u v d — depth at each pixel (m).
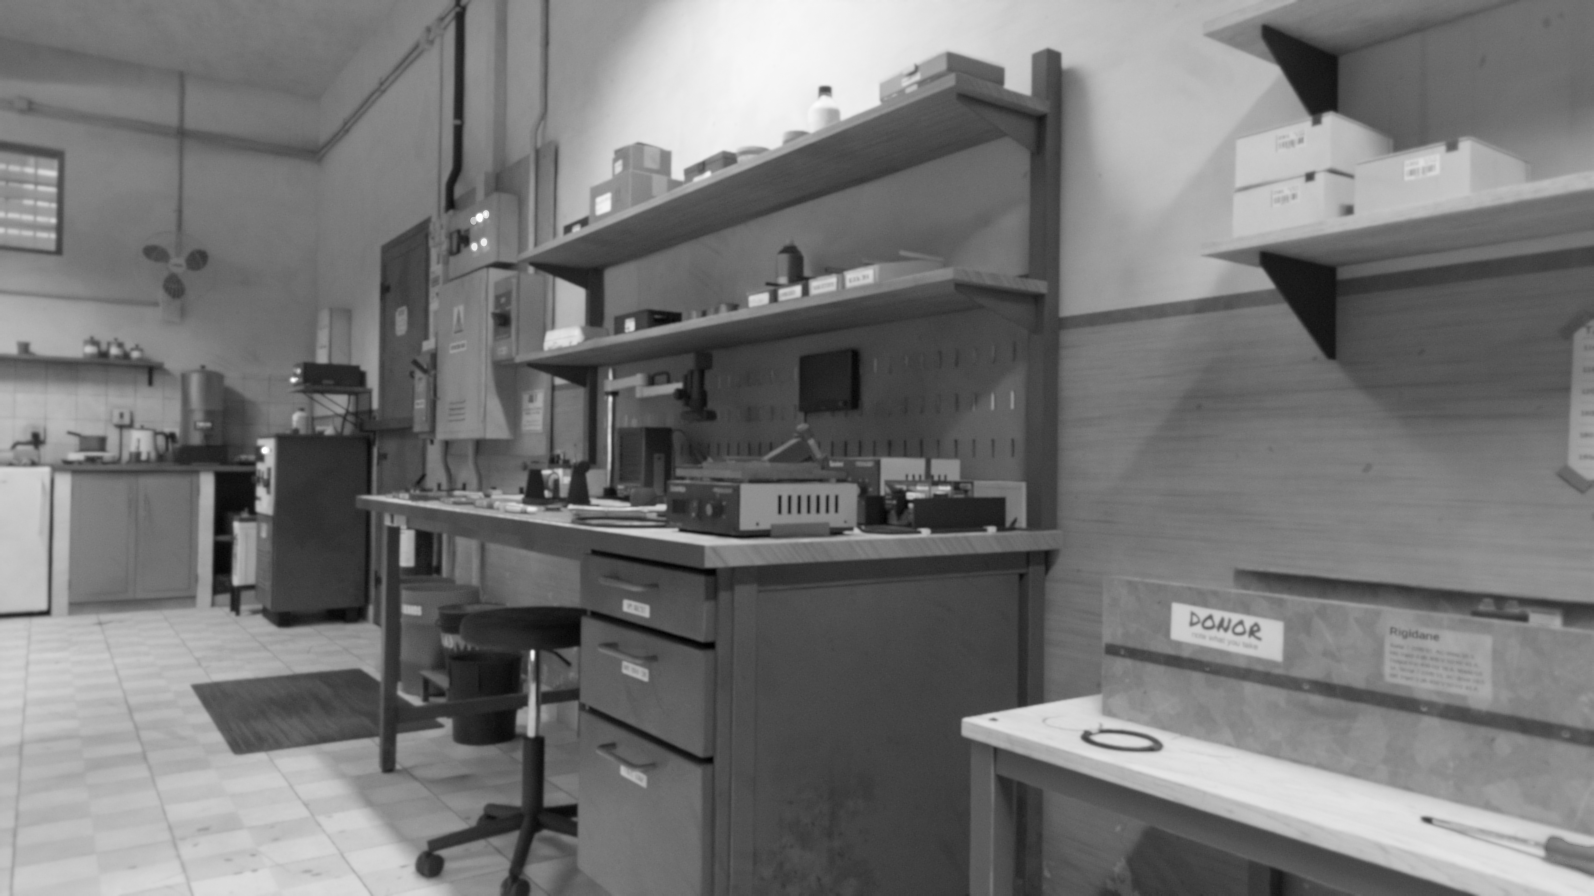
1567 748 0.875
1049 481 1.887
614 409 3.116
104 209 6.533
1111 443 1.824
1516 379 1.325
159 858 2.408
